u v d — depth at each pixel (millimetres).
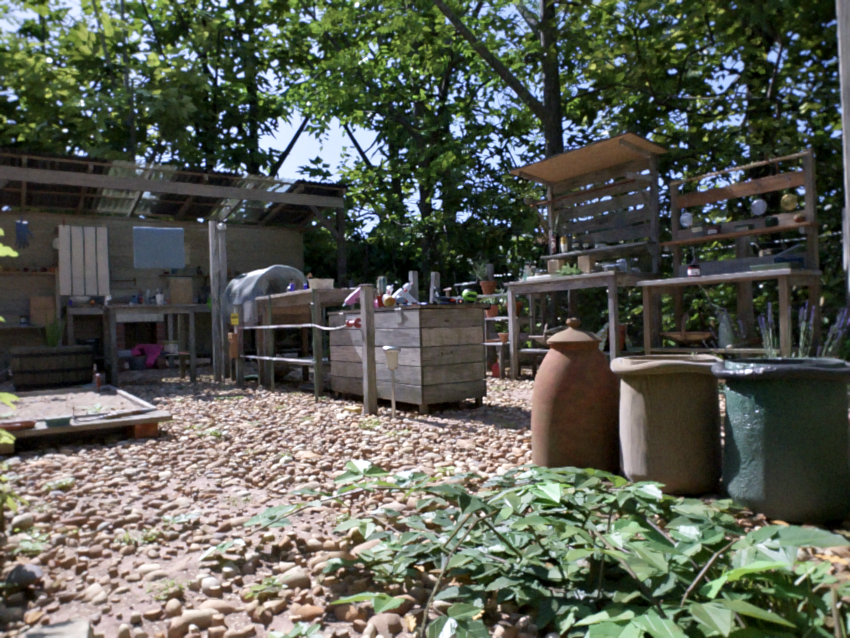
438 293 3723
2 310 7598
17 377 5183
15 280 7683
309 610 1044
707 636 878
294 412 3539
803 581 988
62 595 1127
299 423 3187
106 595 1125
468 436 2692
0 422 2711
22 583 1157
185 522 1567
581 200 5089
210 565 1276
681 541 904
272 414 3534
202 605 1083
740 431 1470
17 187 7280
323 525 1505
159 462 2313
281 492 1809
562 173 5112
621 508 1097
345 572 1223
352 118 8525
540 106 7075
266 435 2844
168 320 8137
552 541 1282
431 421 3057
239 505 1702
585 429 1906
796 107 6264
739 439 1473
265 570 1273
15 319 7352
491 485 1752
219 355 5863
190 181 7788
